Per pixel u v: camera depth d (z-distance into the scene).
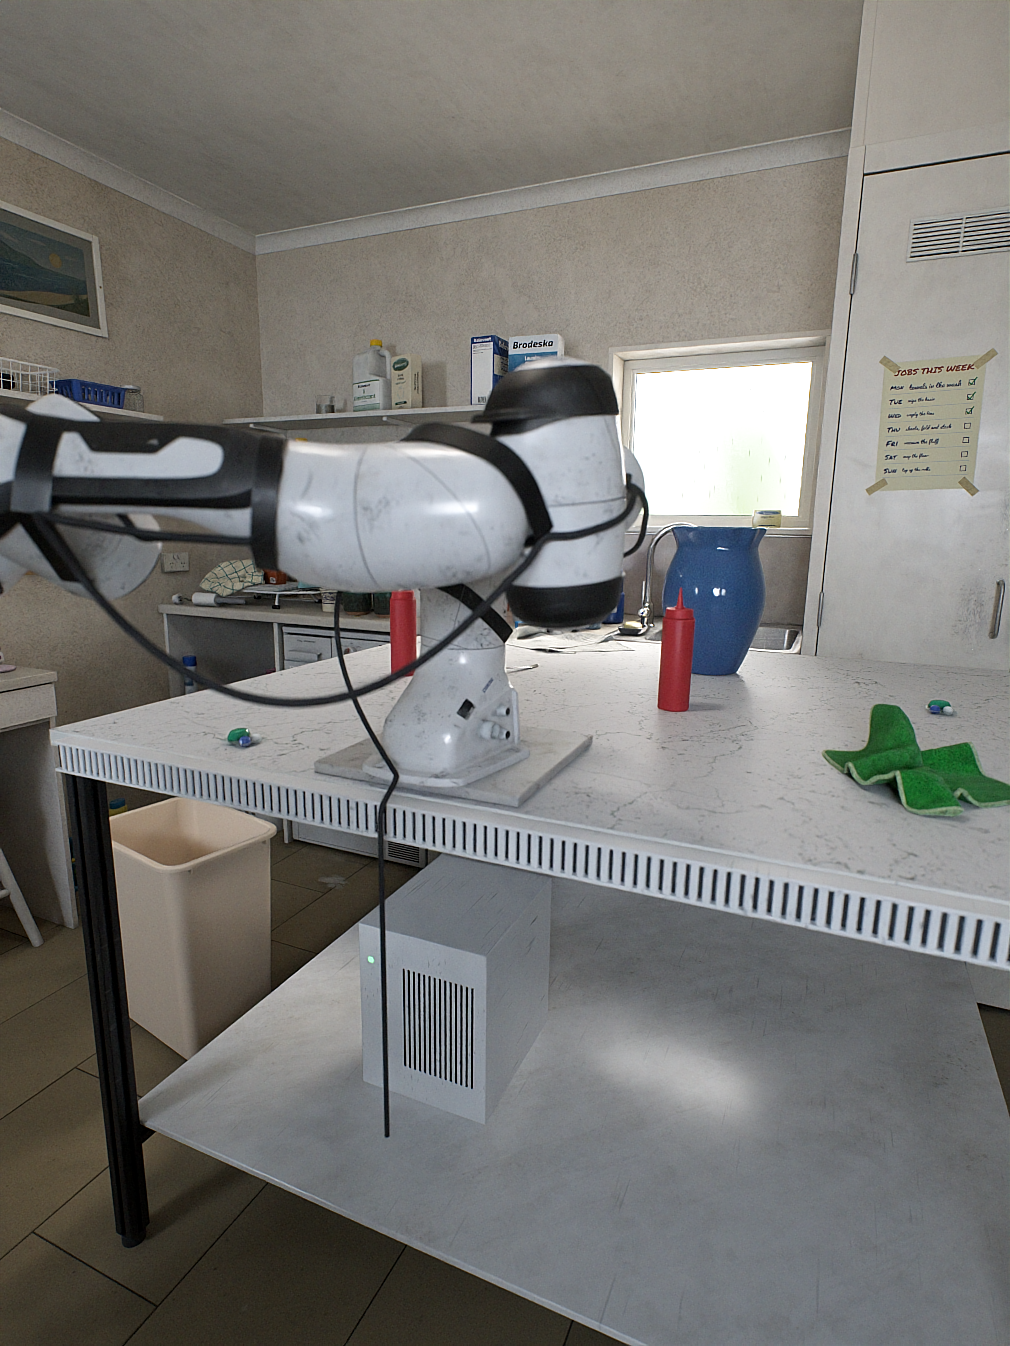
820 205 2.321
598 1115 1.274
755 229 2.406
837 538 1.887
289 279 3.147
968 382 1.717
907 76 1.669
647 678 1.522
